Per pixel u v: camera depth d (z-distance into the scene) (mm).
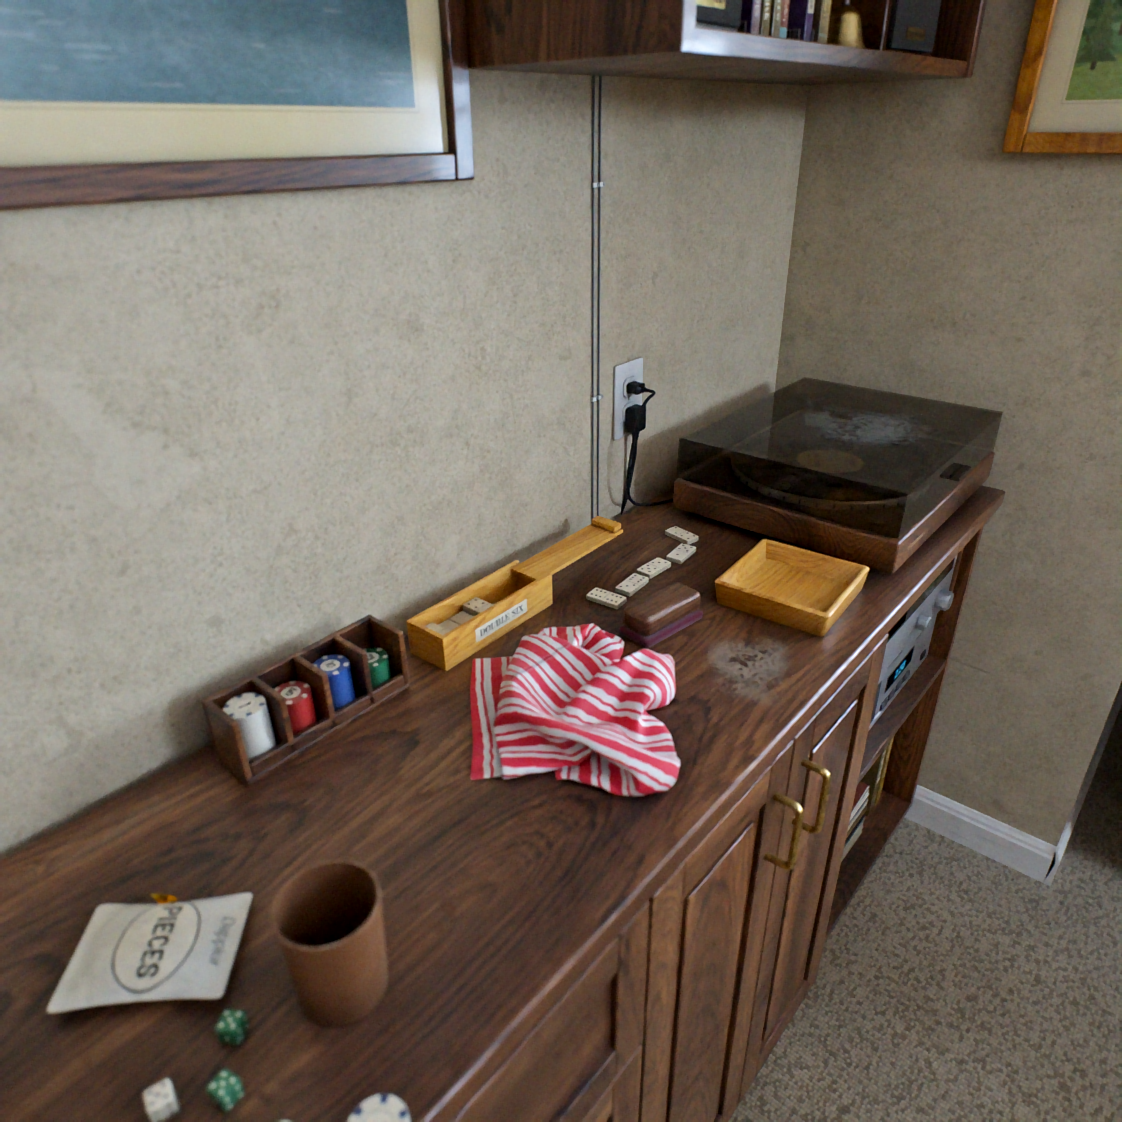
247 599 831
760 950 1019
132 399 686
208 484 761
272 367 776
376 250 824
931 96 1261
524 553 1159
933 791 1726
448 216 880
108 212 631
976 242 1295
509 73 886
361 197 794
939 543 1191
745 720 845
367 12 733
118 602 729
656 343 1255
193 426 734
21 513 648
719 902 838
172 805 751
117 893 665
